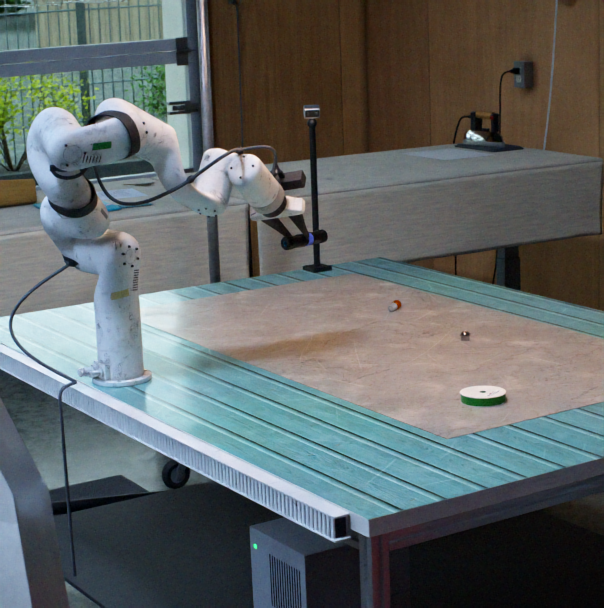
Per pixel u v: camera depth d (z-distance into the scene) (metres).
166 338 3.712
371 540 2.513
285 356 3.507
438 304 3.973
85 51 7.116
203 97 4.574
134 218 4.973
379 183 5.475
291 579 3.365
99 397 3.240
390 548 2.538
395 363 3.419
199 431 2.977
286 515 2.644
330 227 5.373
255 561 3.488
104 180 7.291
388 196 5.477
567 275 6.944
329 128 7.967
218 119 7.619
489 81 7.186
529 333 3.648
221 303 4.061
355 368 3.388
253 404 3.146
